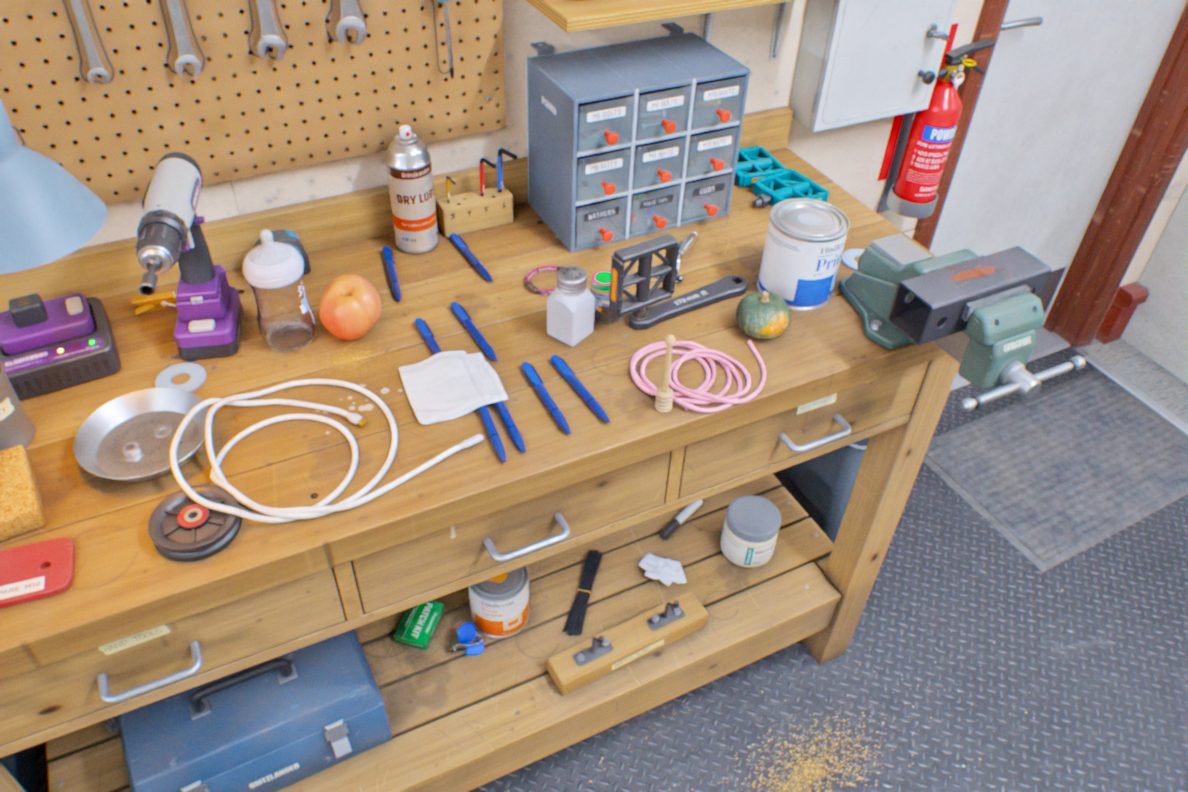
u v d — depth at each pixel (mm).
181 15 1053
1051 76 2063
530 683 1558
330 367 1144
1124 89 2221
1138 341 2699
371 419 1075
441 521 997
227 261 1289
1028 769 1712
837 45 1480
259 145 1207
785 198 1485
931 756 1727
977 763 1719
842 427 1326
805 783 1681
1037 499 2228
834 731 1760
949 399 2509
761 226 1432
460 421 1077
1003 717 1792
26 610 860
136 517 951
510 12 1278
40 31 1010
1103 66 2127
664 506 1240
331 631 1081
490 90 1311
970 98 1801
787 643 1747
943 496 2235
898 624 1950
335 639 1429
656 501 1224
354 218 1339
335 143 1254
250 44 1123
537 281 1298
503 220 1405
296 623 1043
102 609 865
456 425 1071
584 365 1162
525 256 1345
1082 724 1785
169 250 956
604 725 1603
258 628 1019
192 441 1020
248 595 931
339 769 1432
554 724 1506
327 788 1409
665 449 1103
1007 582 2043
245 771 1327
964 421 2443
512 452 1041
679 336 1214
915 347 1219
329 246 1349
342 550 953
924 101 1656
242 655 1035
